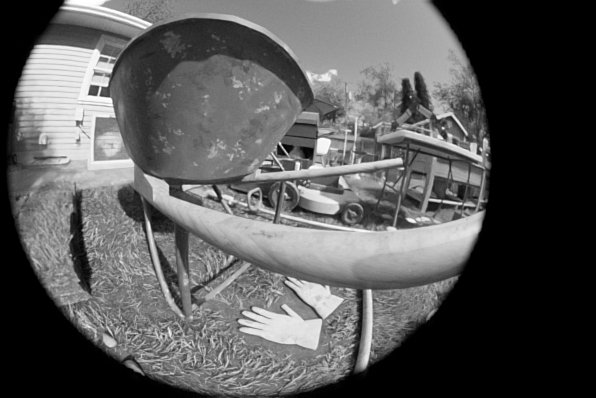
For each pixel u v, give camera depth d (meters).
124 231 0.533
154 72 0.166
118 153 1.613
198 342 0.144
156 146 0.242
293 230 0.078
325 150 2.907
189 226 0.134
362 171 0.405
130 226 0.593
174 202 0.186
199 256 0.540
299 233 0.074
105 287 0.190
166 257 0.477
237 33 0.148
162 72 0.167
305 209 1.146
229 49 0.161
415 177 1.836
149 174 0.316
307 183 1.091
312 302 0.303
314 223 0.810
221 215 0.122
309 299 0.318
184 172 0.275
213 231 0.109
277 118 0.322
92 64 1.243
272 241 0.076
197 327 0.202
